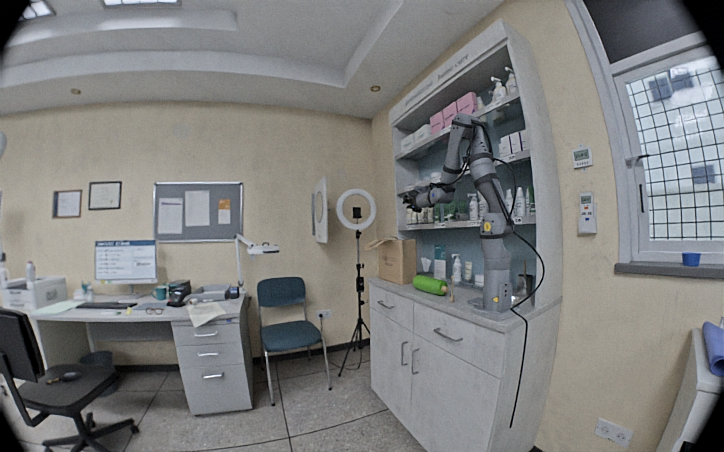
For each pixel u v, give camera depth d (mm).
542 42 772
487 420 641
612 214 625
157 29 1064
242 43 1409
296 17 1247
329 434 1147
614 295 610
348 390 1596
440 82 1120
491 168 747
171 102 1664
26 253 1070
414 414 1040
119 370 1401
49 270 1180
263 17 1206
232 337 1272
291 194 2118
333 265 2266
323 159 2247
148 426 957
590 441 571
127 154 1517
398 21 1136
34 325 728
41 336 756
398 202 1628
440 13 1050
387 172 2197
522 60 754
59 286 1074
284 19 1251
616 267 594
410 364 1094
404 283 1275
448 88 1125
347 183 2344
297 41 1476
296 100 2006
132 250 1407
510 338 634
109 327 1326
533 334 701
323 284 2221
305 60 1703
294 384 1659
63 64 902
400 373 1177
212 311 1266
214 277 1827
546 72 793
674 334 394
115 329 1348
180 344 1141
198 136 1779
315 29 1374
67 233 1276
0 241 842
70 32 760
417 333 1048
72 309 948
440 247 1344
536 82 790
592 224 679
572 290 770
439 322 911
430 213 1505
